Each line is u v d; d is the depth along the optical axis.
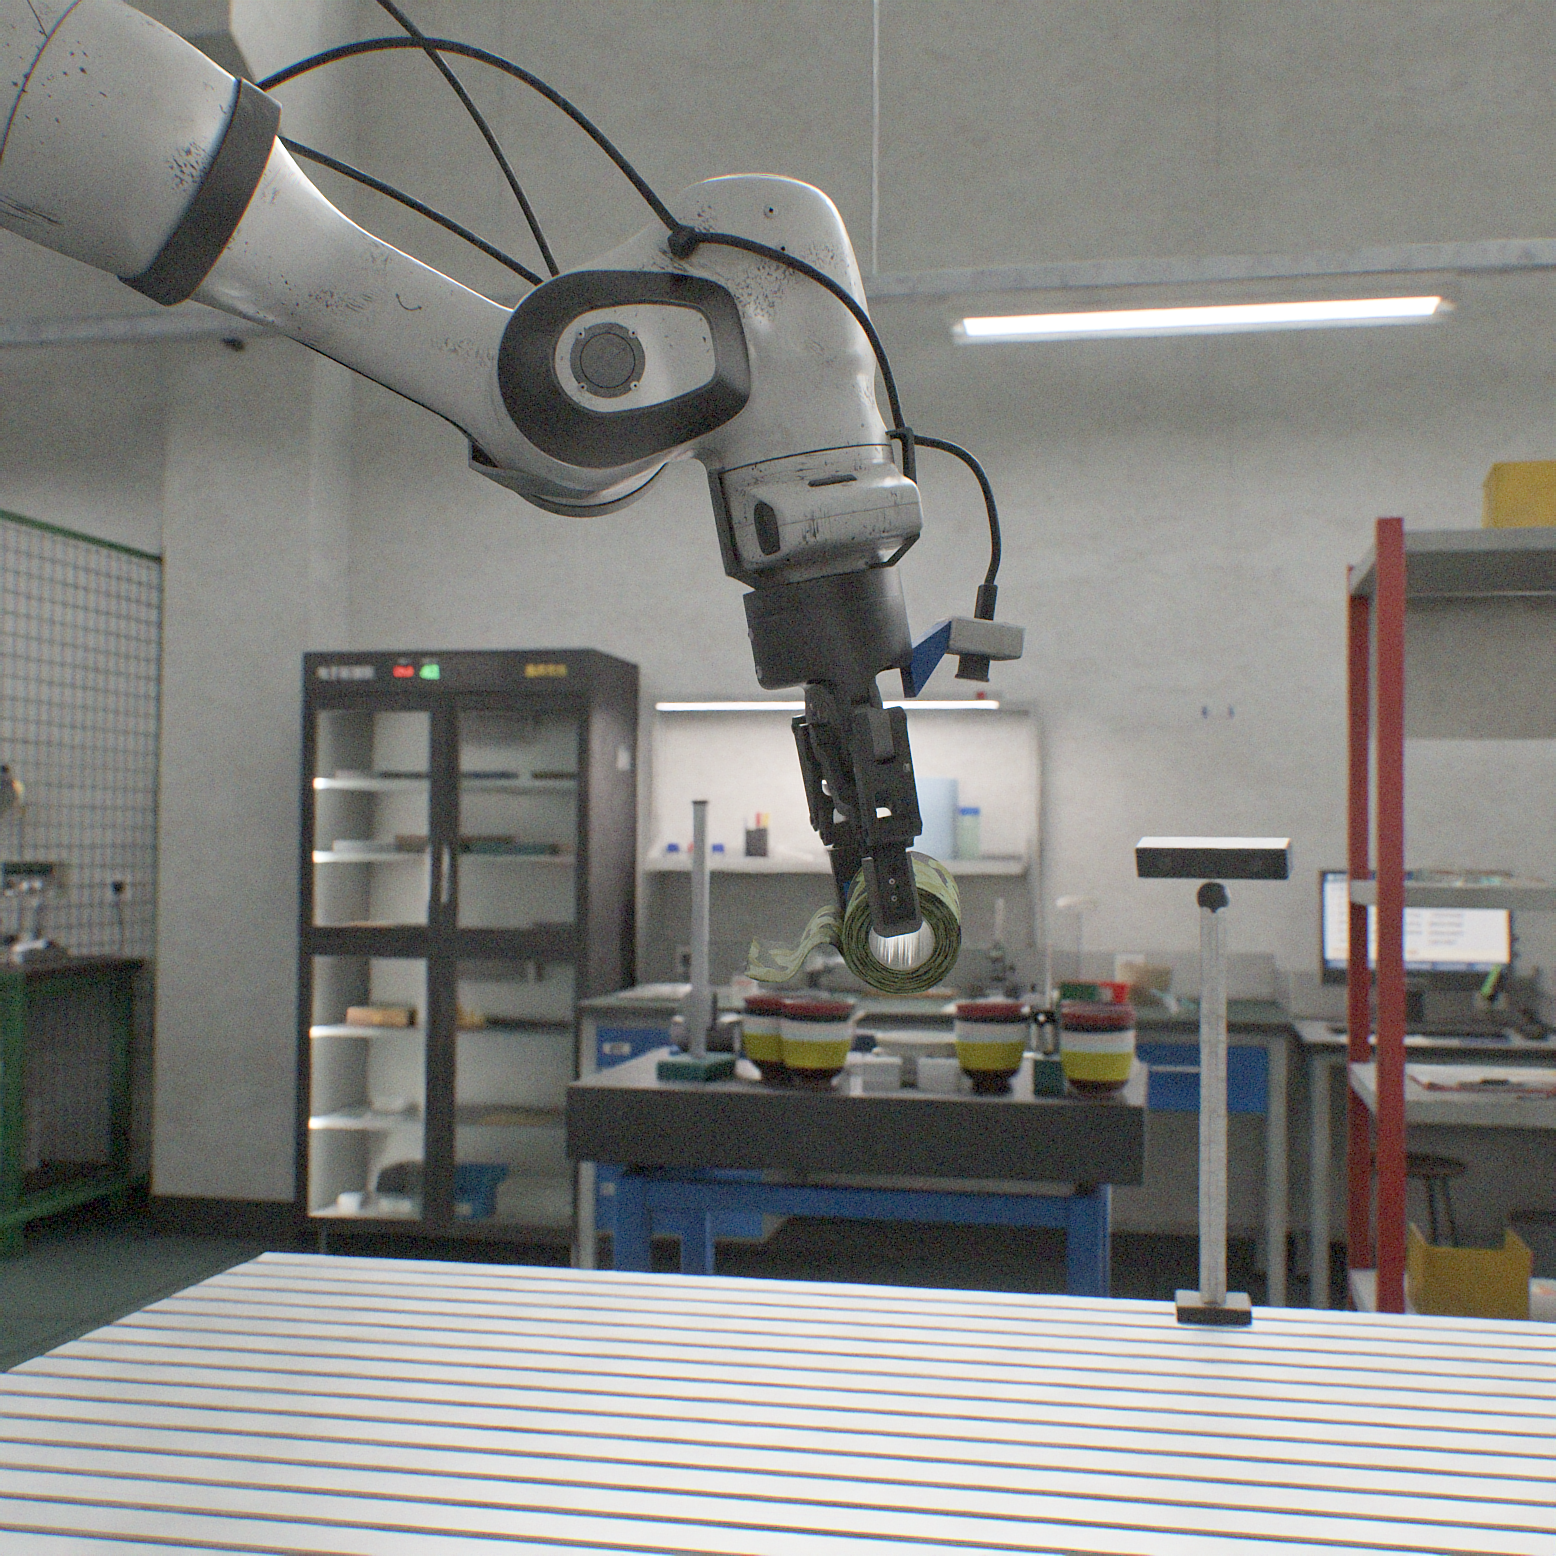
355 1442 1.209
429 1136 5.516
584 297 0.825
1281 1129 4.819
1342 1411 1.289
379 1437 1.213
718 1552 1.022
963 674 0.907
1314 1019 5.466
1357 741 3.363
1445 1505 1.105
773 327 0.848
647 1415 1.268
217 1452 1.181
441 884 5.536
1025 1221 2.923
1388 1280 2.850
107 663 5.893
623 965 5.780
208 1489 1.113
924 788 5.545
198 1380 1.338
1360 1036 3.346
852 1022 3.250
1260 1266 5.453
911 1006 5.187
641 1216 3.041
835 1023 3.013
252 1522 1.060
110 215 0.801
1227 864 1.550
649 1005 5.142
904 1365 1.394
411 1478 1.135
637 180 0.839
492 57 0.841
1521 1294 2.897
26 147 0.784
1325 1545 1.048
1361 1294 3.145
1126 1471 1.161
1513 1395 1.334
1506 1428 1.254
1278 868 1.533
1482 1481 1.148
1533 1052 4.727
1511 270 4.531
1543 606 3.310
